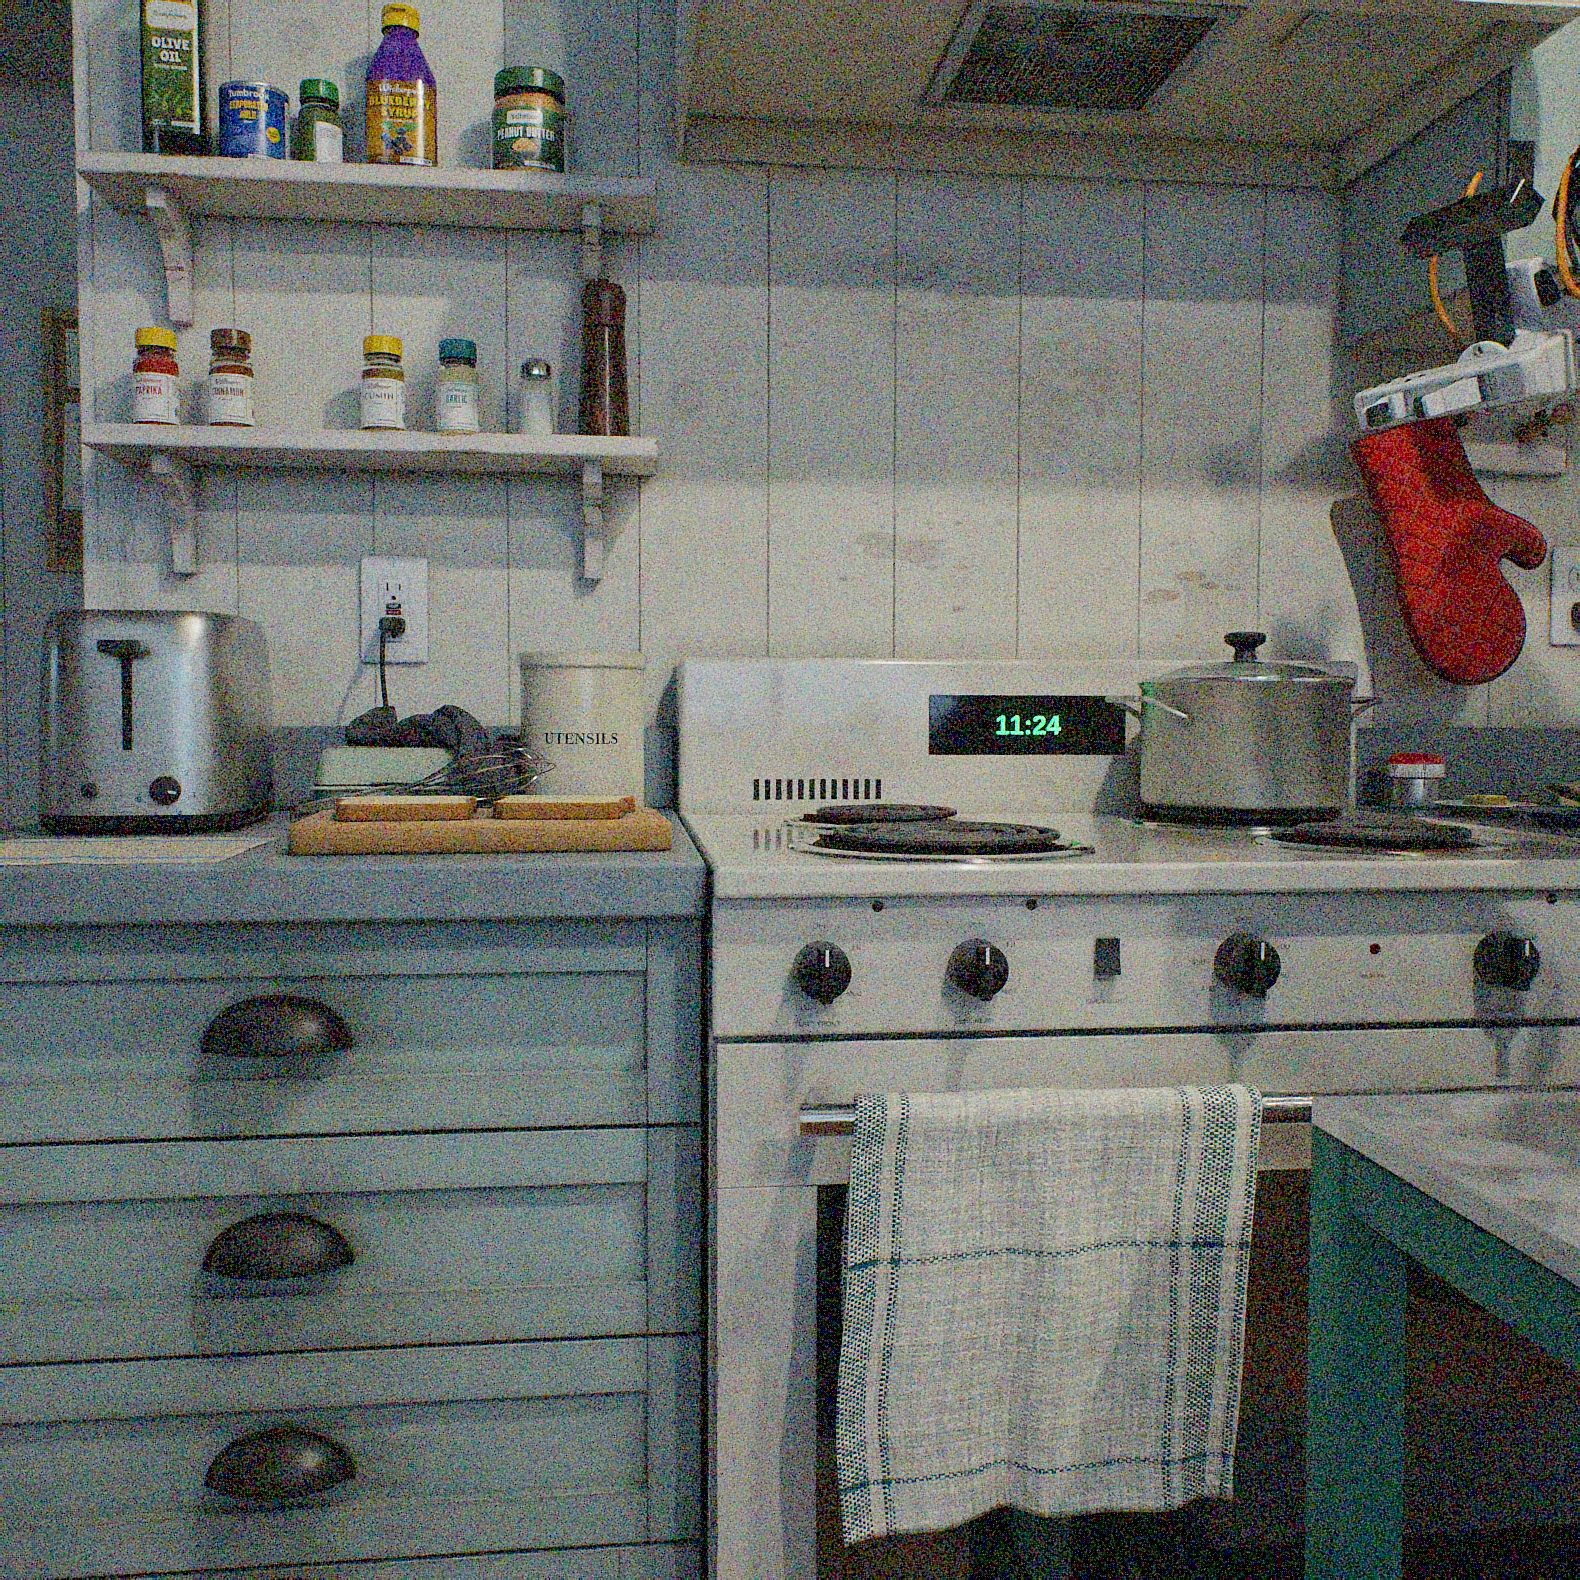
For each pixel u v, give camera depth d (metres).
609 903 1.042
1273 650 1.737
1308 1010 1.083
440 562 1.625
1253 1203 1.011
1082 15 1.382
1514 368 1.218
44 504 2.695
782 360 1.657
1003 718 1.630
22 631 2.716
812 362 1.661
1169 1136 1.004
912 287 1.671
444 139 1.606
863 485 1.674
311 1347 1.070
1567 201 1.262
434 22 1.600
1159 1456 1.012
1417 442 1.641
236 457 1.536
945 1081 1.051
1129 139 1.683
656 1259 1.095
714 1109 1.077
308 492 1.606
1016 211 1.680
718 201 1.642
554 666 1.390
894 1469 0.991
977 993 1.029
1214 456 1.718
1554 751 1.759
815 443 1.666
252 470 1.598
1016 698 1.631
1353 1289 0.834
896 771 1.620
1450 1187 0.718
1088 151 1.678
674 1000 1.089
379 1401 1.077
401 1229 1.081
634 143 1.629
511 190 1.499
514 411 1.627
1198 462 1.717
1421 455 1.640
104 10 1.561
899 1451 0.990
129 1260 1.060
